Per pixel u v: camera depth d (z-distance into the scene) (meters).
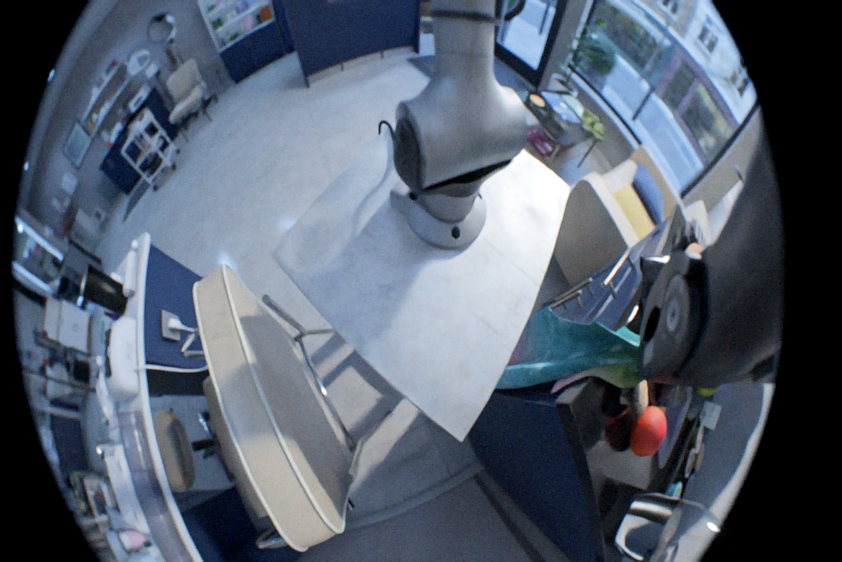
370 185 0.281
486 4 0.080
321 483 0.246
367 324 0.225
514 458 0.368
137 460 0.161
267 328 0.420
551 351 0.289
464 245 0.245
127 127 1.113
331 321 0.227
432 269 0.243
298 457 0.231
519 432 0.311
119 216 1.647
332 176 1.398
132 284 0.348
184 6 0.790
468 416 0.193
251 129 1.692
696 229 0.174
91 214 1.250
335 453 0.413
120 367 0.221
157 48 0.914
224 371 0.235
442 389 0.203
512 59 1.888
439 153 0.144
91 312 1.077
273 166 1.474
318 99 1.748
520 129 0.151
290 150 1.519
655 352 0.074
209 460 0.800
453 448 0.884
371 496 0.810
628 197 0.689
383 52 1.936
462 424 0.191
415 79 1.801
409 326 0.224
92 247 1.458
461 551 0.383
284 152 1.517
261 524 0.697
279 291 1.152
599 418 0.149
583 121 1.024
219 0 1.061
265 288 1.160
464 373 0.207
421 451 0.886
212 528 0.428
